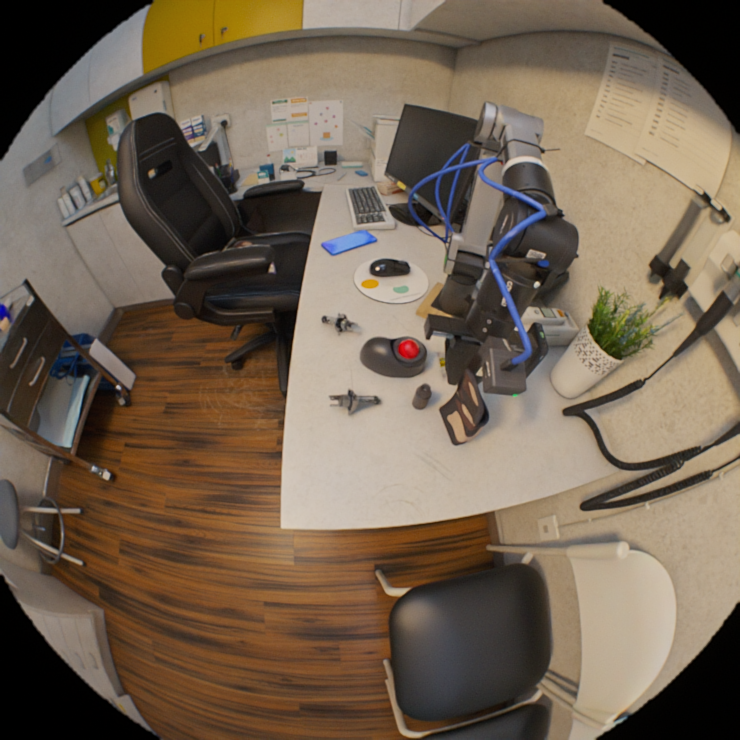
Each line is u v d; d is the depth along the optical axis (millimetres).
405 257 757
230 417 1195
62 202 708
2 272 408
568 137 443
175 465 1024
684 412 280
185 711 313
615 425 449
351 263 723
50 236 722
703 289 203
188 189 752
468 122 540
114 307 1446
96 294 1239
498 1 203
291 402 479
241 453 1104
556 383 518
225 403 1233
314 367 524
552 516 614
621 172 336
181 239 660
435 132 660
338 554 907
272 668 592
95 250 1044
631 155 290
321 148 1299
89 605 469
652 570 238
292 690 540
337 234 814
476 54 666
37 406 705
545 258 213
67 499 771
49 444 576
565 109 408
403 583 853
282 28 509
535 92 479
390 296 648
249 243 845
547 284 242
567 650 385
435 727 441
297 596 793
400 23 542
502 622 429
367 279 680
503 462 437
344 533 958
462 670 359
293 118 1113
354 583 845
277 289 884
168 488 958
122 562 703
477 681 337
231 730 317
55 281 847
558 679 347
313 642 687
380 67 906
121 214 941
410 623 451
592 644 265
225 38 476
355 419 470
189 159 701
